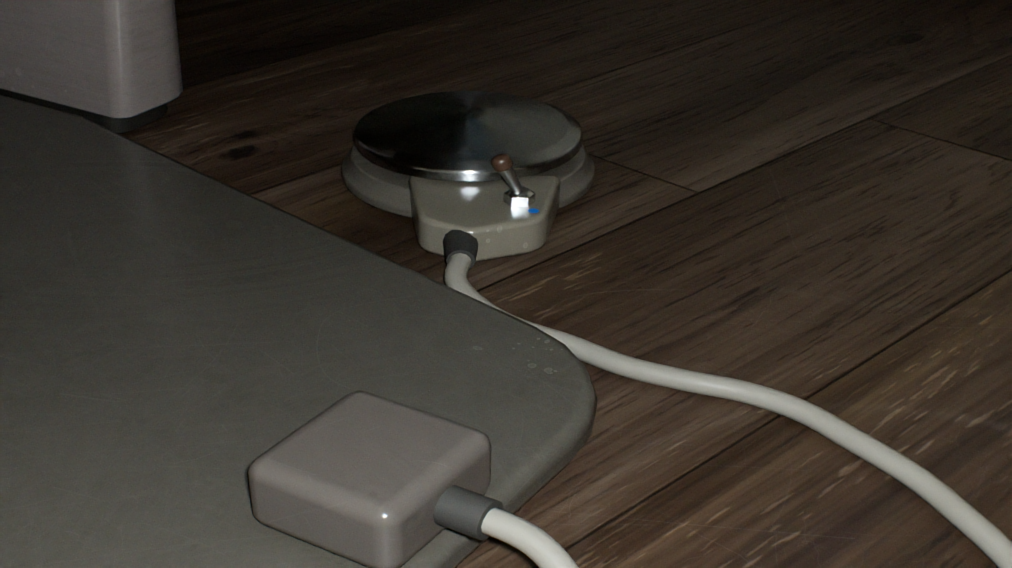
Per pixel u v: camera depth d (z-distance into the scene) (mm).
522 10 1189
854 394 675
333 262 739
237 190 818
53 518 549
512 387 636
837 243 815
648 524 586
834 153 931
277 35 1125
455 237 767
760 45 1119
